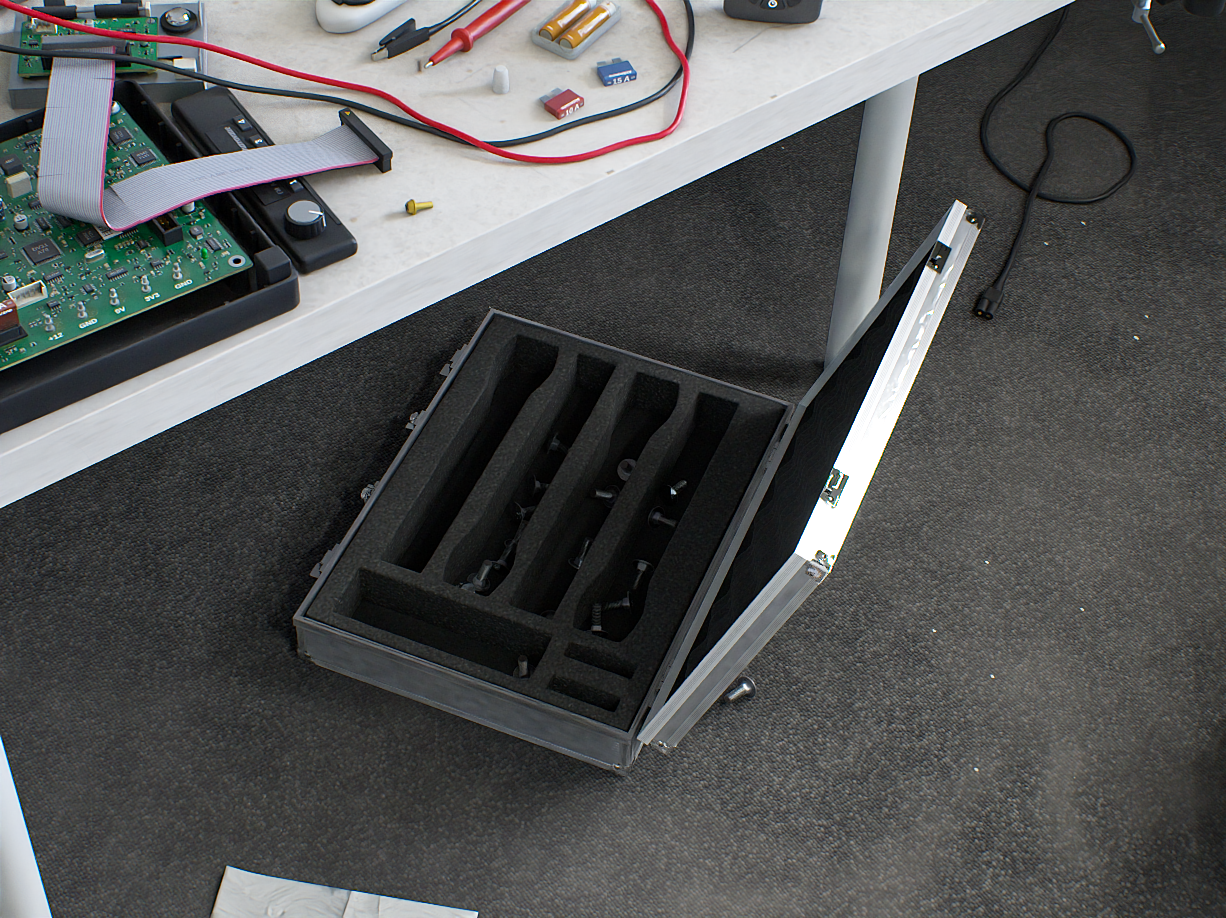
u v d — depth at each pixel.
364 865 1.751
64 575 1.931
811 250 2.247
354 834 1.770
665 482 2.017
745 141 1.254
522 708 1.805
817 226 2.272
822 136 2.367
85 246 1.113
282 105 1.224
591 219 1.212
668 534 1.978
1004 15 1.336
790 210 2.286
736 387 2.036
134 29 1.231
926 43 1.304
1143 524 2.022
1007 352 2.162
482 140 1.212
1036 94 2.429
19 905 1.378
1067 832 1.799
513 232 1.177
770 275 2.220
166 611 1.910
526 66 1.256
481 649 1.885
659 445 1.986
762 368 2.133
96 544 1.956
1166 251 2.268
